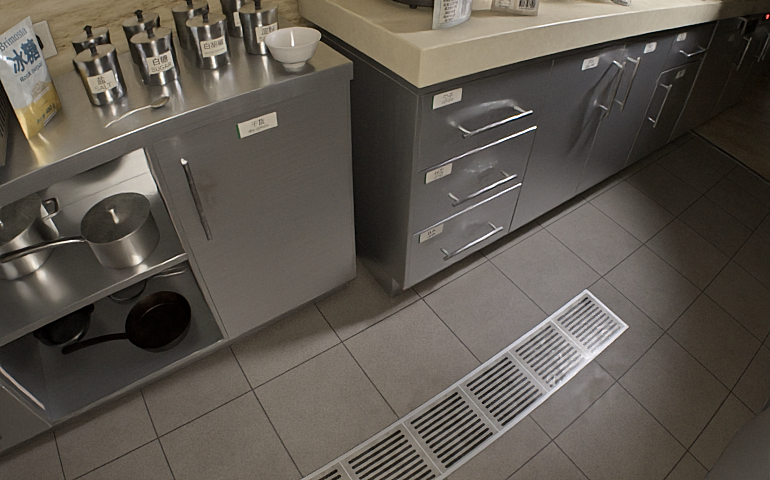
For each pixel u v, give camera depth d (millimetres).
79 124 732
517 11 1001
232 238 1019
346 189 1147
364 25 938
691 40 1554
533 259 1634
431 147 1050
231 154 883
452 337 1395
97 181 1096
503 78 1045
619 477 1087
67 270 922
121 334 1147
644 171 2065
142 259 946
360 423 1191
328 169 1069
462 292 1518
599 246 1694
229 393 1227
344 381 1277
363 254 1544
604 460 1123
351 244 1296
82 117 749
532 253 1654
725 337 1405
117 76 768
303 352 1336
